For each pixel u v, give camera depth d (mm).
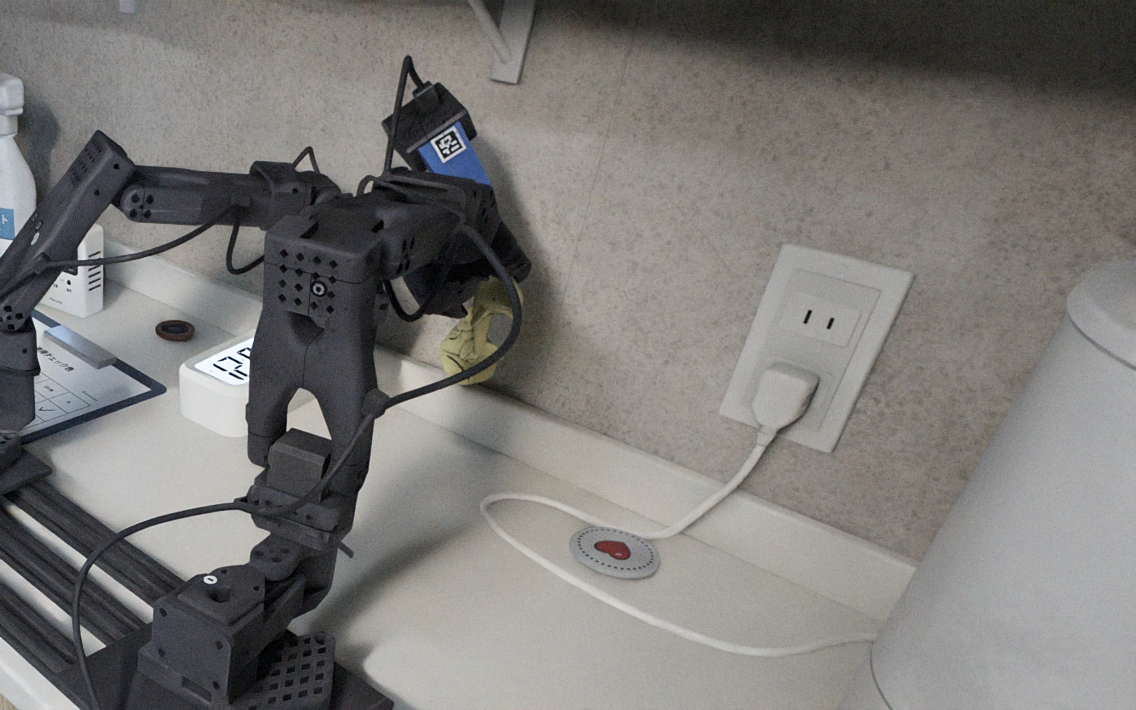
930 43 555
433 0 763
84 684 599
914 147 576
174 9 961
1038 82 528
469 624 676
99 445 872
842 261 617
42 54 1131
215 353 905
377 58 816
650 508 759
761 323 664
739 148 643
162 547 754
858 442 651
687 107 658
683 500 737
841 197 611
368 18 809
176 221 708
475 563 728
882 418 636
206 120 980
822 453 670
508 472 821
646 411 751
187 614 538
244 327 1020
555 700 619
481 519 771
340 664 649
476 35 747
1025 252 556
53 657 628
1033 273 557
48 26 1107
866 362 627
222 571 567
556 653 652
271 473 571
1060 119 527
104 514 790
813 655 644
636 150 691
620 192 709
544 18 706
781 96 616
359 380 503
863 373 630
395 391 903
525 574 717
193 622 536
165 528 773
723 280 678
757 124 631
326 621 683
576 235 744
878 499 654
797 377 643
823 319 635
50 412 914
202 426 893
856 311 620
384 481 816
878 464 647
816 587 688
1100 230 530
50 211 719
